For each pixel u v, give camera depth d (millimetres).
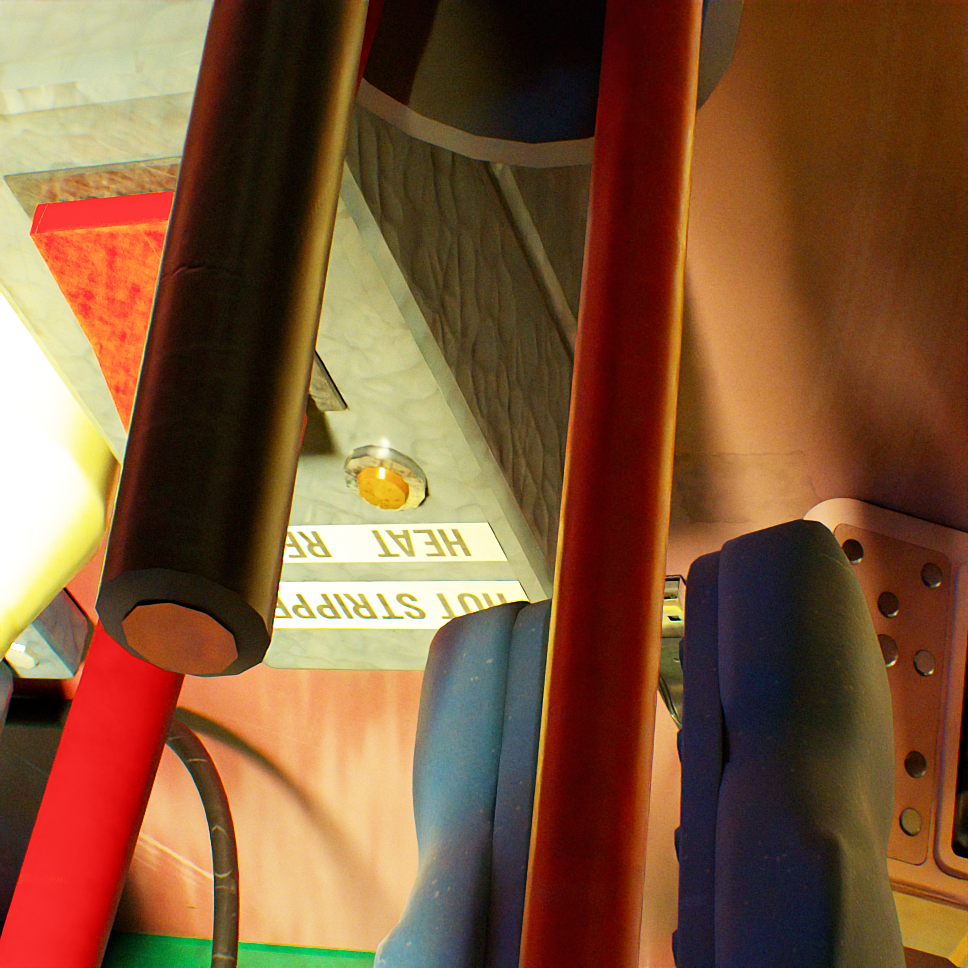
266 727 543
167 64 237
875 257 360
